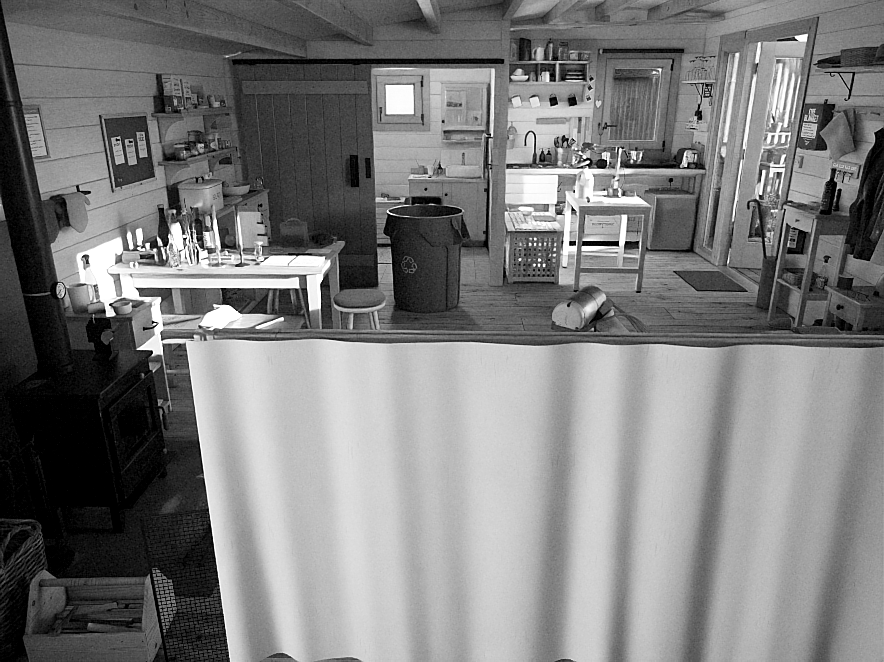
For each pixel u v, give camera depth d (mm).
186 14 3018
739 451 945
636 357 892
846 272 4483
